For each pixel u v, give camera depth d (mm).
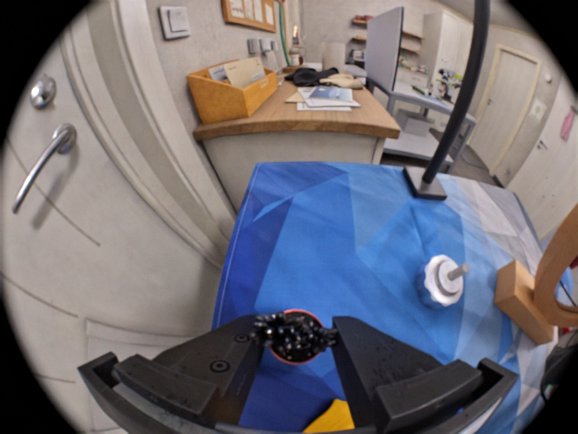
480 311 109
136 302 254
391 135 266
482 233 164
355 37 1432
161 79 160
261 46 415
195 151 309
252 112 302
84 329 100
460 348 94
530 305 59
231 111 282
